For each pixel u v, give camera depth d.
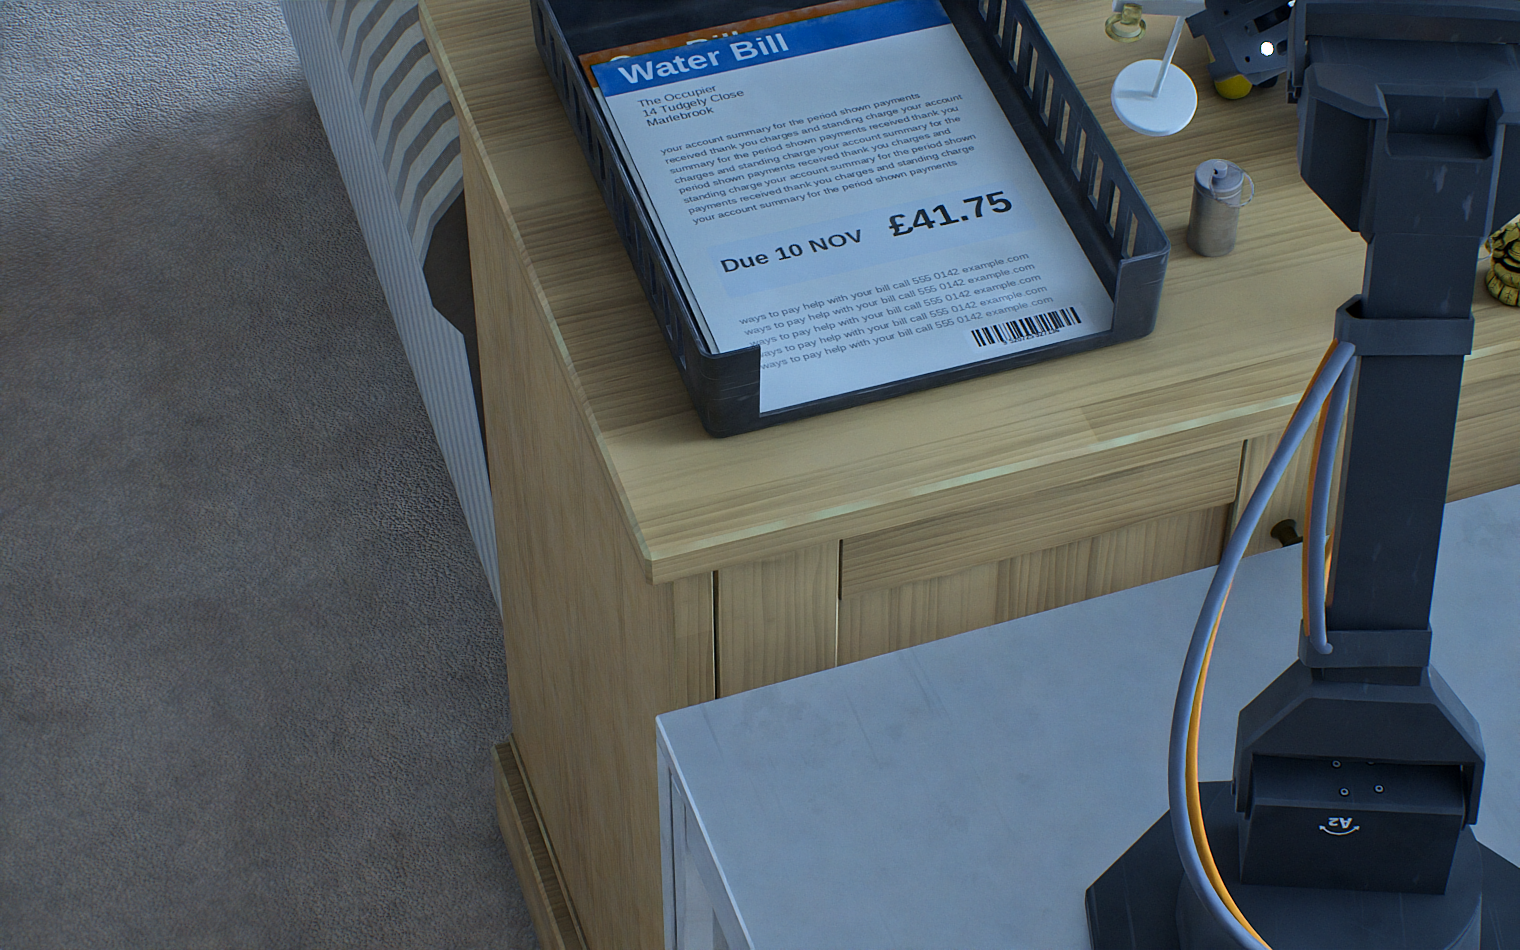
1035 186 1.855
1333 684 1.398
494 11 1.972
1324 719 1.401
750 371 1.698
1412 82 1.297
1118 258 1.807
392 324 2.936
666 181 1.859
